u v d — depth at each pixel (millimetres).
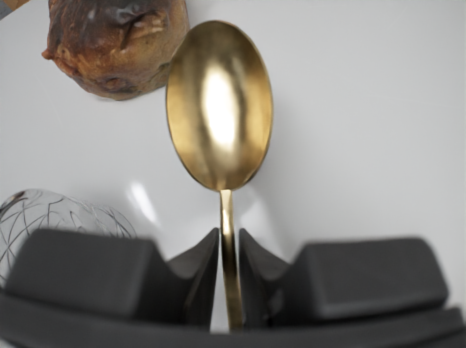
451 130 231
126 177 236
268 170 231
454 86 242
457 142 227
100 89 221
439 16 266
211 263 102
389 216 216
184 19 210
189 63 141
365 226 215
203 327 85
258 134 142
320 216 220
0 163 248
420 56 252
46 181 239
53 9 187
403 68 249
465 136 228
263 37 263
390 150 230
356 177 226
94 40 180
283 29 265
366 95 243
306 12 270
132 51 192
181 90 143
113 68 199
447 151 226
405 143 230
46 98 262
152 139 243
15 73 276
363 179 225
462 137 228
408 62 251
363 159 229
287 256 214
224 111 150
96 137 247
